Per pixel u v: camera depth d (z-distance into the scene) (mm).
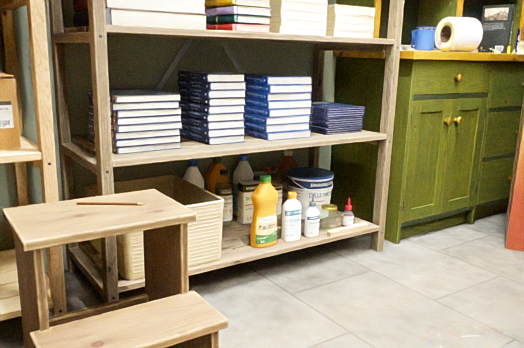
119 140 1576
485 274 2048
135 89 1785
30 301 1212
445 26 2437
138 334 1146
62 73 1796
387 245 2332
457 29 2358
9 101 1396
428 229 2523
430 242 2383
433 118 2317
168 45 2037
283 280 1946
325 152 2623
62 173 1880
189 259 1739
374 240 2255
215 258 1798
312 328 1613
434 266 2113
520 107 2681
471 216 2654
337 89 2548
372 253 2233
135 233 1603
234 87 1790
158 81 2045
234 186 2276
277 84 1872
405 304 1784
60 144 1854
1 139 1403
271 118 1891
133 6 1523
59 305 1497
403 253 2242
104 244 1542
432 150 2362
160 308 1263
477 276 2028
